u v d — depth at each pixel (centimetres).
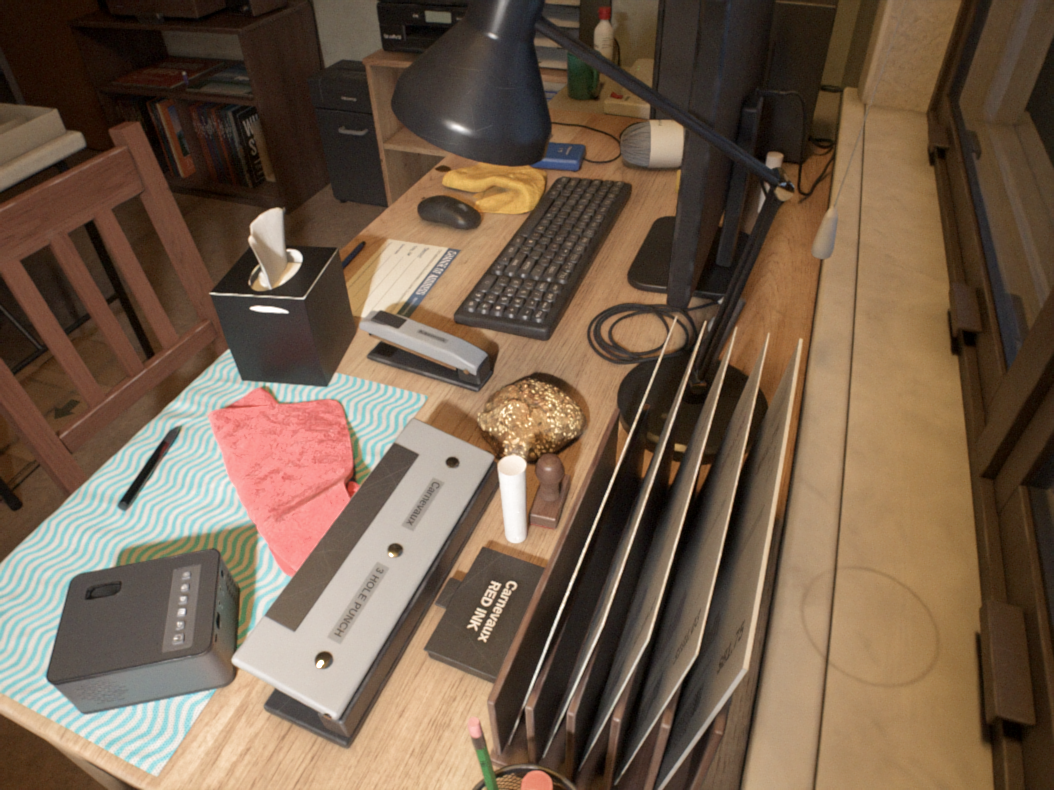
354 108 249.4
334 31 264.6
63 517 69.5
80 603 55.7
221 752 52.5
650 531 62.0
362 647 53.4
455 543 63.4
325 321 81.7
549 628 57.3
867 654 38.9
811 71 116.4
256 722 54.2
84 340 213.2
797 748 35.2
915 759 34.5
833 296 65.1
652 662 54.1
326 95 250.1
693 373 76.2
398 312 95.0
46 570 64.9
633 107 150.8
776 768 34.5
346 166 267.9
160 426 79.2
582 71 156.6
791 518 46.3
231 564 65.3
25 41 303.9
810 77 117.1
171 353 117.5
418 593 58.3
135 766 51.6
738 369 82.3
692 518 64.4
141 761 51.8
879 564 43.3
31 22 294.9
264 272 75.6
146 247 260.4
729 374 81.3
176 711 54.8
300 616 53.8
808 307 94.1
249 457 73.4
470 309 92.3
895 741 35.2
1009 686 33.9
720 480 51.4
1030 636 35.6
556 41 52.7
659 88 127.7
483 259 104.9
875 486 48.0
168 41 292.1
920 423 52.4
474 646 57.2
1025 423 42.9
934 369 57.1
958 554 43.6
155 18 238.4
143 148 105.9
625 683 38.9
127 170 104.8
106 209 103.4
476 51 51.3
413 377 85.1
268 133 253.9
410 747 52.7
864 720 36.1
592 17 200.6
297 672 51.1
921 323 61.8
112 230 104.8
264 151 278.3
